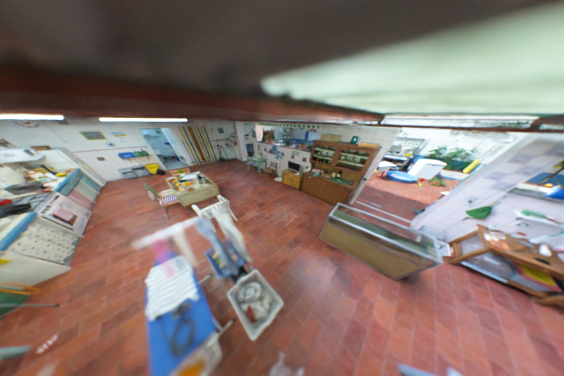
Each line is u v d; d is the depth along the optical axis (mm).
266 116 658
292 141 9361
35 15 144
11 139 2938
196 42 203
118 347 1212
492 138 4137
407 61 269
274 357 1177
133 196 3494
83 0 139
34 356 1158
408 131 5362
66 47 215
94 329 1311
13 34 255
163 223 2630
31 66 254
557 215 1480
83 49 219
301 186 3985
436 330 1348
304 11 125
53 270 1693
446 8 136
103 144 3845
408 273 1576
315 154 3136
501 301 1578
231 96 513
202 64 264
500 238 1689
